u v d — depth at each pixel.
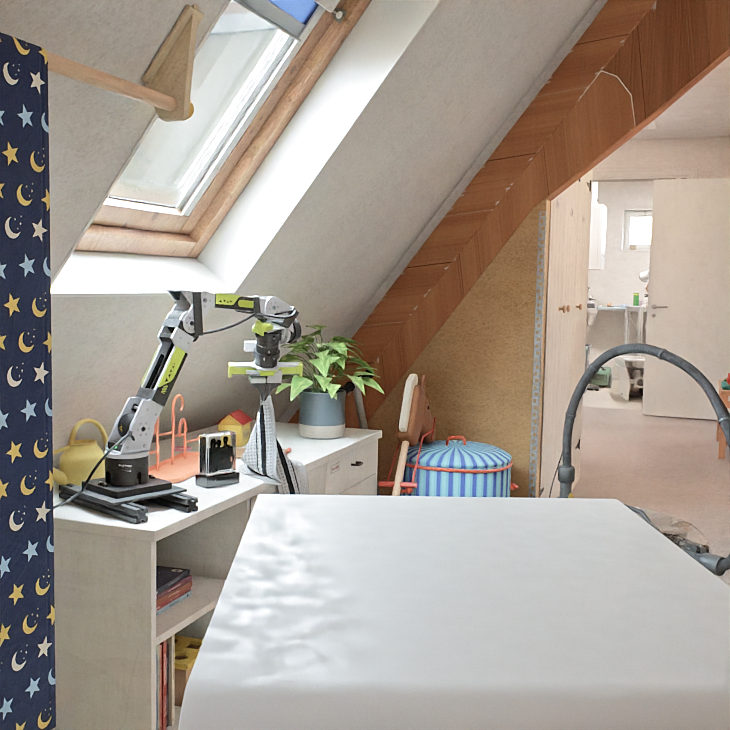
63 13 1.337
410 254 3.602
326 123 2.406
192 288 2.355
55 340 1.965
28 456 1.266
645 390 7.852
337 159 2.466
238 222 2.519
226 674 0.503
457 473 3.107
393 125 2.608
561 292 4.149
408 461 3.213
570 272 4.402
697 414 7.707
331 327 3.518
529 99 3.394
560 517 0.863
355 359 2.898
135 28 1.481
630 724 0.477
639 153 8.084
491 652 0.541
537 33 3.027
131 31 1.478
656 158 8.039
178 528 1.880
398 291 3.595
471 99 2.969
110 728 1.881
